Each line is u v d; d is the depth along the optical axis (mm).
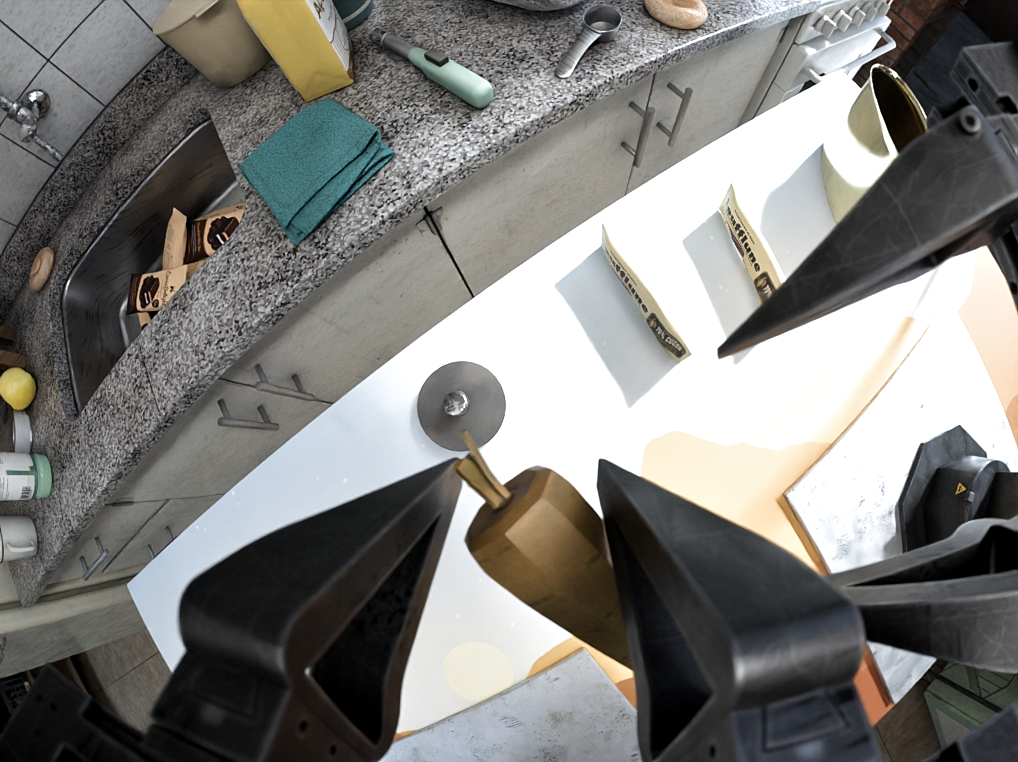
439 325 467
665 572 60
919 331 398
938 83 1235
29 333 472
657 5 385
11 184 361
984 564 57
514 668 402
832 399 405
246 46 418
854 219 59
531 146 496
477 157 403
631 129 590
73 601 554
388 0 464
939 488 335
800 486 387
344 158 390
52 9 215
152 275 551
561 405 440
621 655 102
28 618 418
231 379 504
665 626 73
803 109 461
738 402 419
